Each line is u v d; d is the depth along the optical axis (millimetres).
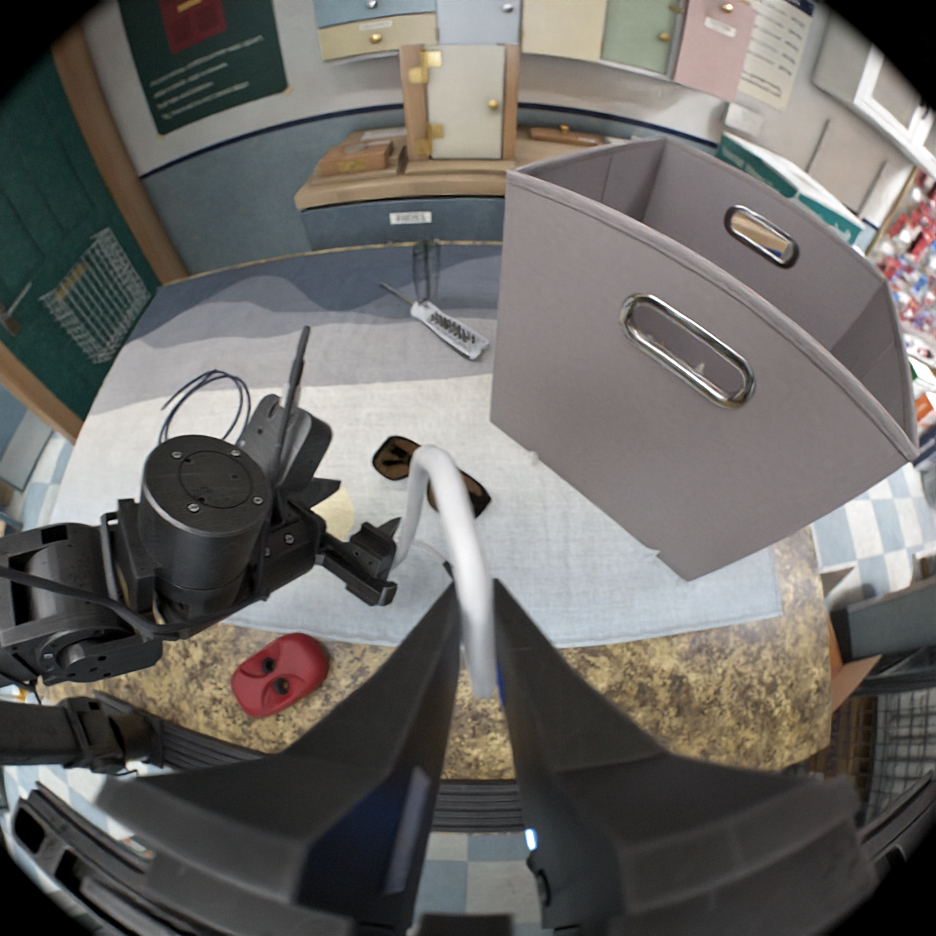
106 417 541
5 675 74
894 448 131
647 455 326
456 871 762
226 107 741
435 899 705
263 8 446
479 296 625
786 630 369
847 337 294
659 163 354
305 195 674
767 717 321
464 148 675
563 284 265
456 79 520
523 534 443
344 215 730
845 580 1104
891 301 196
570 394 352
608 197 332
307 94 772
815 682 329
